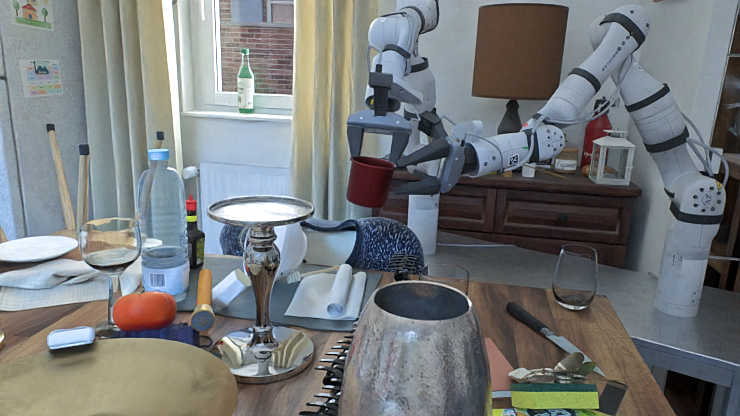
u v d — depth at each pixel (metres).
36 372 0.704
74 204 2.425
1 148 2.046
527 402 0.643
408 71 1.131
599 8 2.121
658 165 1.296
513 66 1.866
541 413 0.654
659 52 1.907
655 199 1.810
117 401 0.693
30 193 2.184
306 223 1.294
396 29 1.131
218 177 2.480
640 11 1.156
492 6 1.873
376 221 1.296
